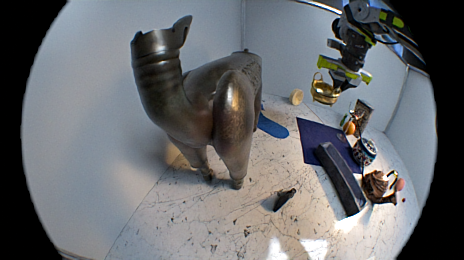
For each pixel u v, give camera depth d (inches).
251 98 4.64
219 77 3.83
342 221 5.69
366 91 16.06
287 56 22.24
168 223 7.13
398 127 9.50
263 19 18.44
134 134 7.18
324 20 12.39
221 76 3.85
